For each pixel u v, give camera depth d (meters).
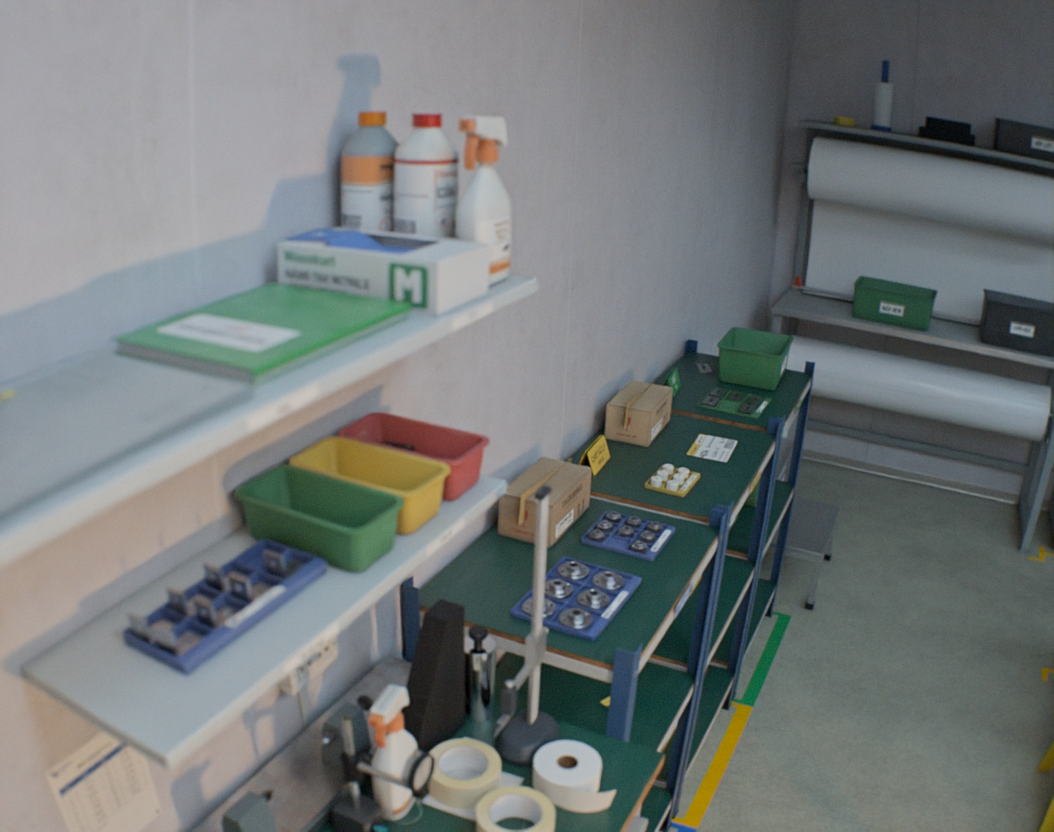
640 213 2.471
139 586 1.066
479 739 1.486
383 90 1.316
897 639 3.160
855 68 3.888
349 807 1.249
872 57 3.831
